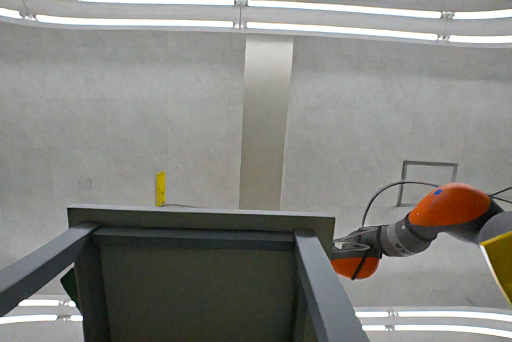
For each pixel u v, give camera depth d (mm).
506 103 2384
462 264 2716
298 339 608
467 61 2306
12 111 2356
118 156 2451
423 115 2402
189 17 1905
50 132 2399
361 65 2310
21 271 392
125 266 620
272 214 599
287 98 2129
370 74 2326
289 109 2380
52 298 2409
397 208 2580
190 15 1895
